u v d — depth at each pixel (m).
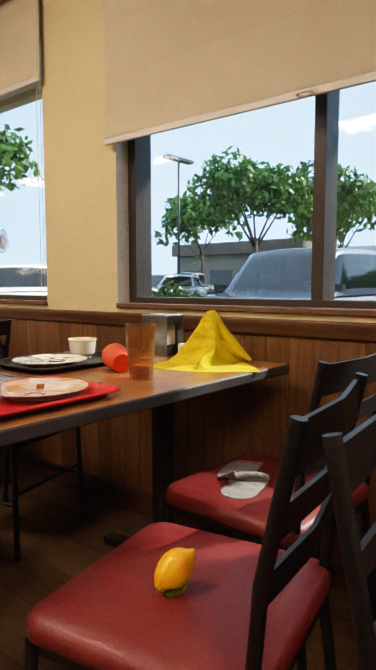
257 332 1.907
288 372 1.766
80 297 2.512
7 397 1.200
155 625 0.820
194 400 2.122
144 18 2.102
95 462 2.528
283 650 0.780
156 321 1.946
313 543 0.815
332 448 0.553
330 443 0.553
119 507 2.443
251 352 1.938
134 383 1.415
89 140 2.391
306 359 1.804
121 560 1.015
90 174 2.404
